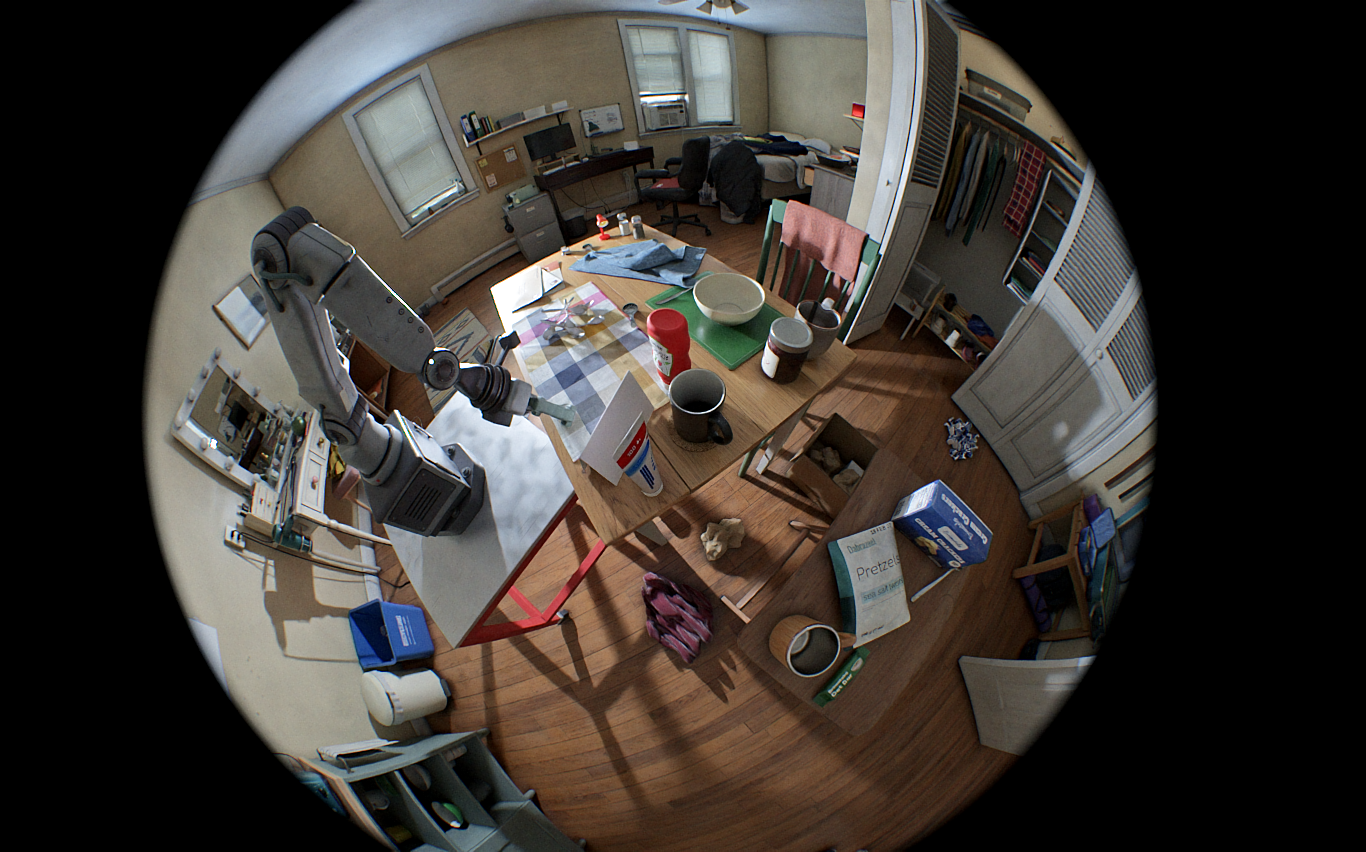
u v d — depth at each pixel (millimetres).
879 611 287
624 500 425
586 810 359
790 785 356
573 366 584
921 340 1372
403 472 373
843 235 586
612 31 1063
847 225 556
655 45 1346
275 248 62
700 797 399
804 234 687
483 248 2471
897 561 321
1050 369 394
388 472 367
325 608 544
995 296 847
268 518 397
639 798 417
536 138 1747
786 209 668
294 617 329
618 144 2310
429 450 464
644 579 943
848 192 1239
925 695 407
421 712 493
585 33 1008
